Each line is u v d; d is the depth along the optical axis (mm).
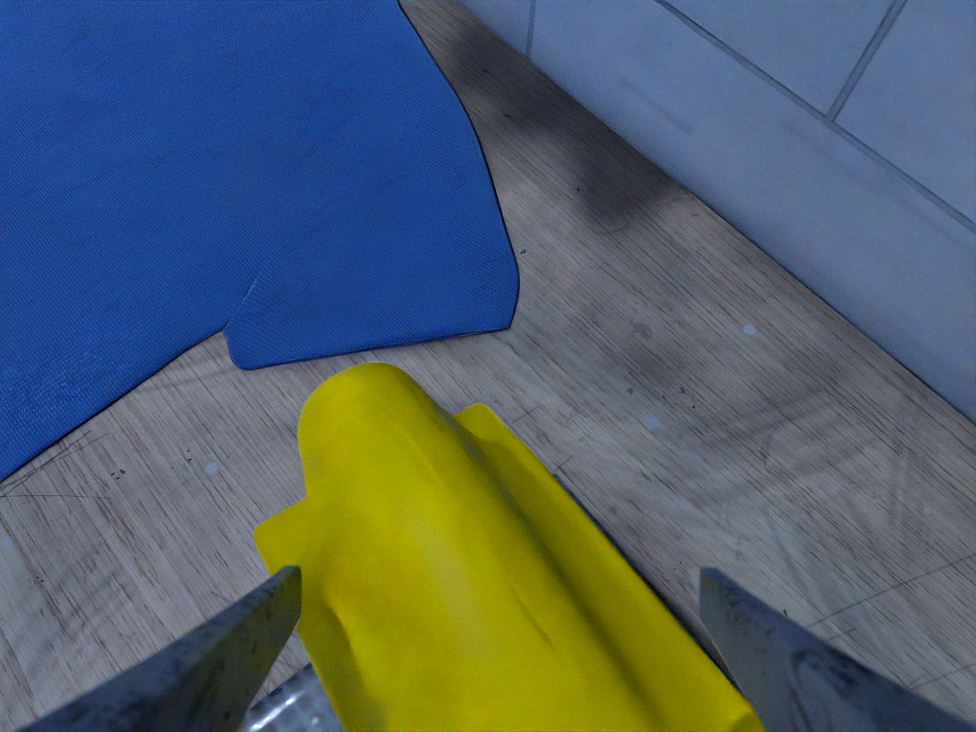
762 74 457
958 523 458
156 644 420
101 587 433
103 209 546
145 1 644
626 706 133
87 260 526
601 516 456
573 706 129
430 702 138
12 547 442
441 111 596
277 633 140
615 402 490
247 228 541
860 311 510
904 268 461
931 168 407
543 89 613
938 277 445
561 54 594
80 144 573
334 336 502
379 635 147
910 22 370
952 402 495
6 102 590
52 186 554
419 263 529
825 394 495
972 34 351
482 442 178
